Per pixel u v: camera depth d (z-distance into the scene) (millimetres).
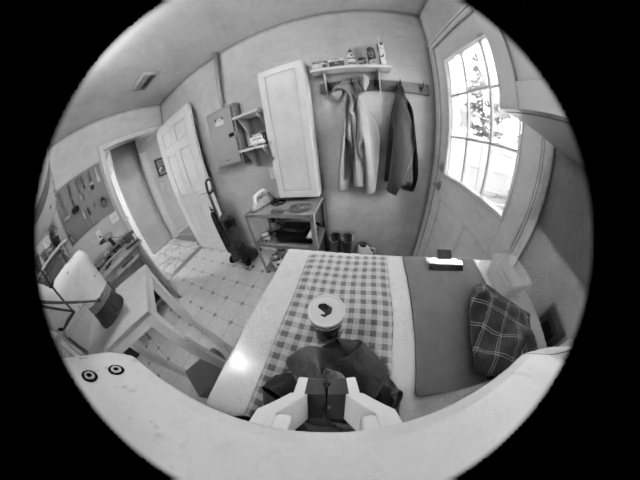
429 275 308
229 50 694
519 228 254
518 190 247
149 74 406
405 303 270
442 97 595
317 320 190
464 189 621
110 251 855
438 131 790
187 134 1195
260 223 1837
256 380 183
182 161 1420
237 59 767
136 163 1705
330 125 1058
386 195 1272
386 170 1093
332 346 212
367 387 144
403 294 288
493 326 138
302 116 949
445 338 187
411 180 1005
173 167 1508
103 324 166
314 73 767
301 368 118
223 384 170
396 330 230
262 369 200
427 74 584
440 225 954
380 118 927
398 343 210
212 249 2269
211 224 1916
